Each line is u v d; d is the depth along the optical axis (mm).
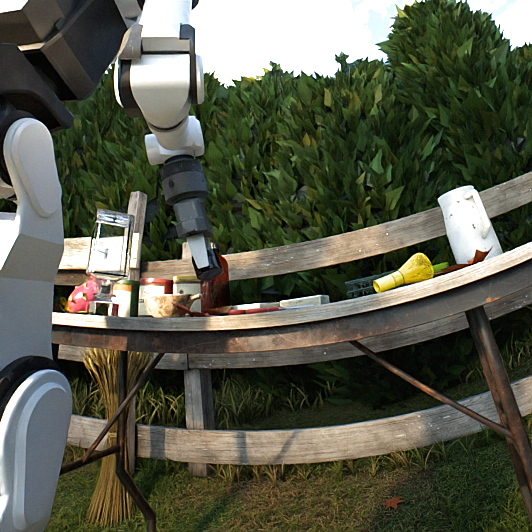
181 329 354
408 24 3581
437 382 1394
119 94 369
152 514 346
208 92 3615
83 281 1305
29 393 162
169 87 404
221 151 2814
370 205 1782
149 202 2314
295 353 1044
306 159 2450
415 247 1812
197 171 557
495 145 2426
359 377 1406
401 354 1483
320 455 728
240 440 774
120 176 2567
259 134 3080
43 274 272
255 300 1715
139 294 711
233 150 2825
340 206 1889
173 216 2394
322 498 544
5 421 129
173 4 477
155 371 1442
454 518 392
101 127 3351
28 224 263
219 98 3672
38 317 238
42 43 355
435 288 364
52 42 367
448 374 1434
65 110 404
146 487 554
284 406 1538
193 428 814
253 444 764
